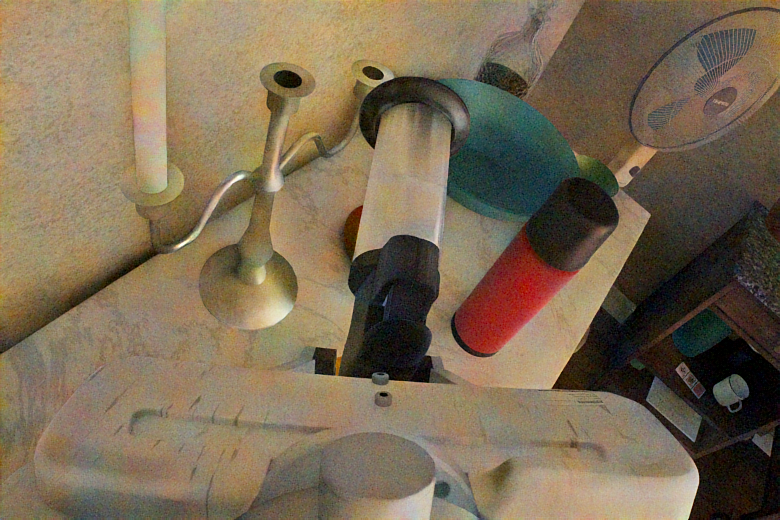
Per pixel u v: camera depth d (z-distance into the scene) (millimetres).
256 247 546
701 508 1649
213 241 649
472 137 898
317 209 730
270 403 164
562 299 776
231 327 591
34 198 427
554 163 866
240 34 500
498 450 153
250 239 541
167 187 354
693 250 1702
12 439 451
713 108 1142
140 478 122
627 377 1701
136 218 569
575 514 122
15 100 352
